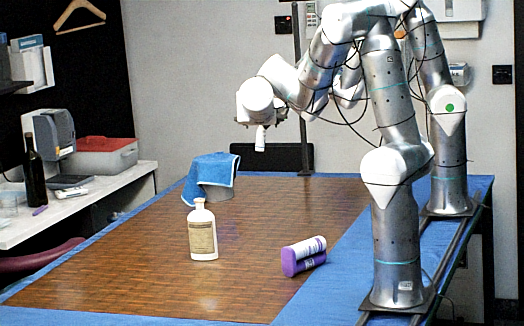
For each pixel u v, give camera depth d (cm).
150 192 435.5
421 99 338.2
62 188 395.1
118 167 413.0
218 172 373.7
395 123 255.7
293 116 473.4
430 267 293.5
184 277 301.0
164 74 493.8
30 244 401.7
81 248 337.4
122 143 419.6
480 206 349.5
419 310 256.2
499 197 445.8
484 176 385.9
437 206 336.3
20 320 278.1
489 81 434.2
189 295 286.1
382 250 257.8
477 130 441.8
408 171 251.6
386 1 256.9
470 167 447.3
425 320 256.2
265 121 298.3
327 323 259.3
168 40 488.1
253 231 340.1
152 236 343.6
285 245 322.9
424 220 331.2
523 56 424.8
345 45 261.4
